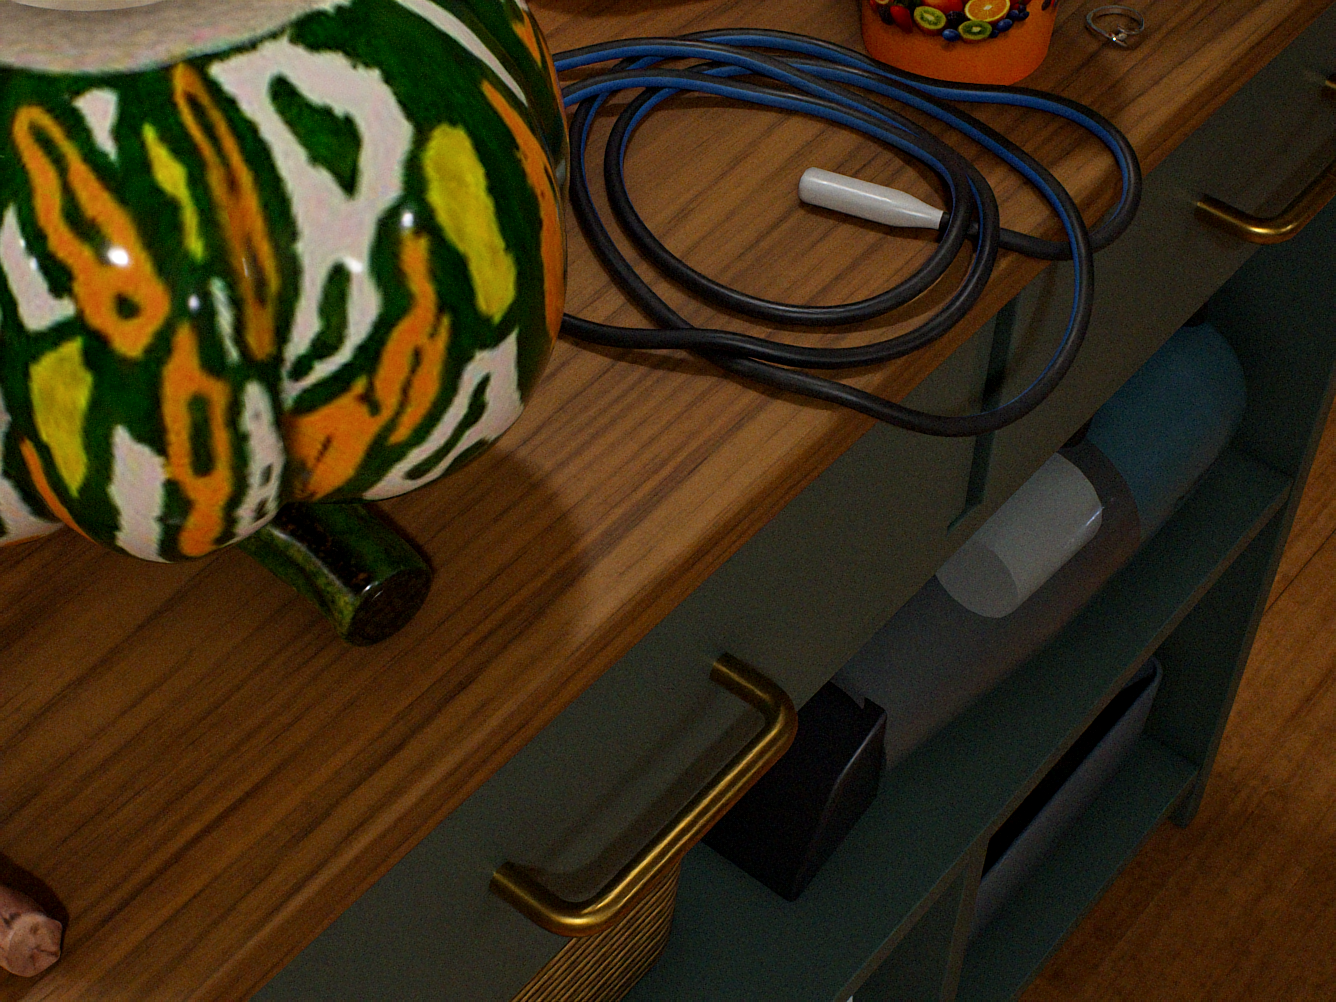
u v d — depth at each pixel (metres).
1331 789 1.489
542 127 0.518
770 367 0.647
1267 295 1.159
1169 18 0.781
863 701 1.008
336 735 0.564
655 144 0.728
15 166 0.443
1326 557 1.630
